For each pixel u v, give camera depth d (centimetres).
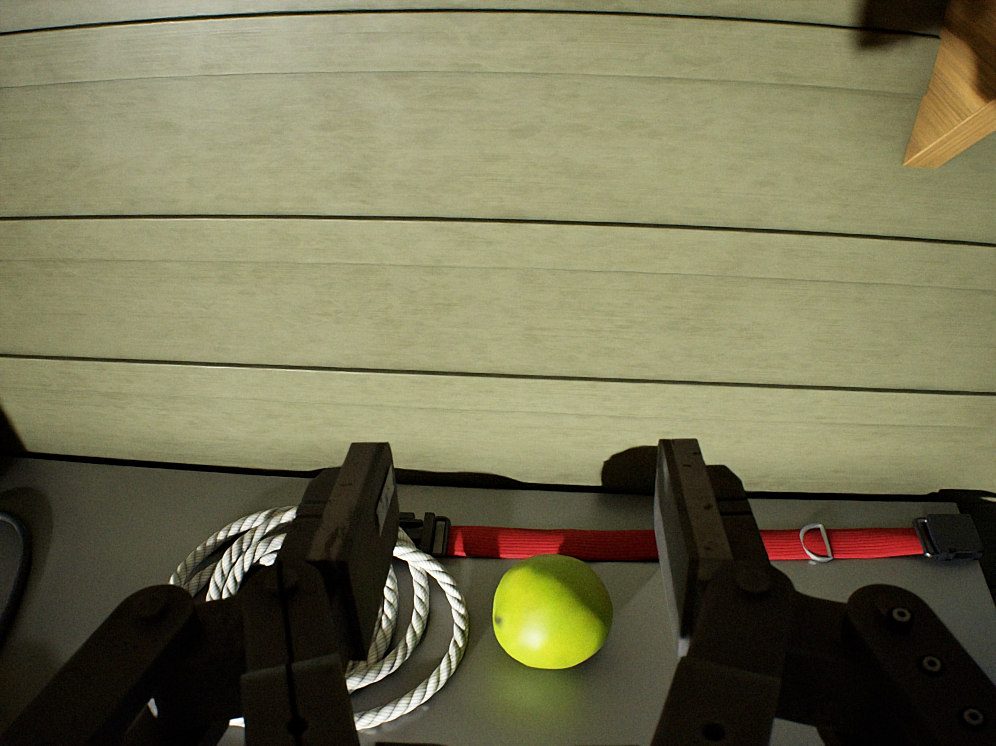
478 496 57.1
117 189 43.8
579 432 54.3
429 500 56.8
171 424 57.0
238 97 39.6
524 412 53.4
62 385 54.6
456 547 53.3
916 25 34.4
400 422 54.9
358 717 43.7
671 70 36.8
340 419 55.2
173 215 44.8
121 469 59.1
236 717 11.3
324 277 47.1
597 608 44.3
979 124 32.6
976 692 8.7
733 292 45.6
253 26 36.7
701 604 11.3
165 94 39.7
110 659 10.0
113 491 57.5
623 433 54.1
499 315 48.1
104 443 59.1
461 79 38.3
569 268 45.0
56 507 56.2
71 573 51.9
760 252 43.3
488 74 38.1
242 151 41.7
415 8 36.1
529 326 48.5
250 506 56.5
